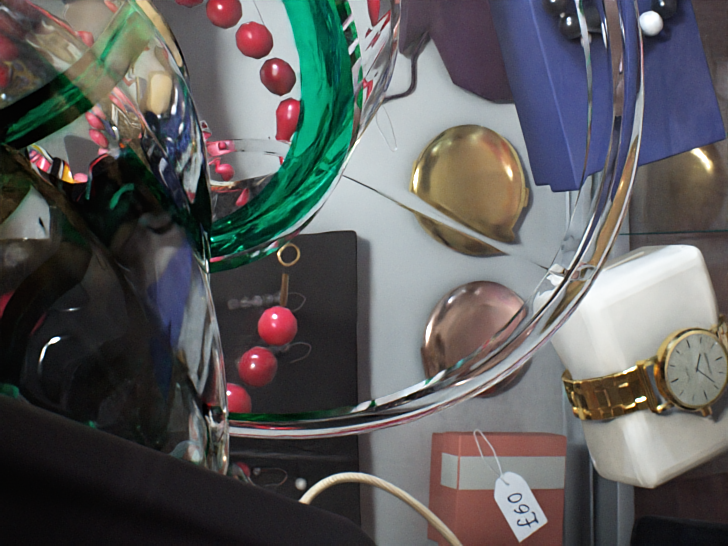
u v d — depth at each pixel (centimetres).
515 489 58.4
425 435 84.7
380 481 56.3
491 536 81.2
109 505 6.5
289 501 8.2
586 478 88.3
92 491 6.4
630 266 57.1
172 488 7.0
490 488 81.4
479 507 81.1
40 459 6.1
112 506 6.5
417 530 84.0
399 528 83.7
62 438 6.4
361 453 83.3
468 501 80.9
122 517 6.6
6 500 6.0
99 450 6.6
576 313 56.2
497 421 86.2
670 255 57.1
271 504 7.9
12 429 6.0
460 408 85.5
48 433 6.3
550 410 87.4
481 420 85.9
